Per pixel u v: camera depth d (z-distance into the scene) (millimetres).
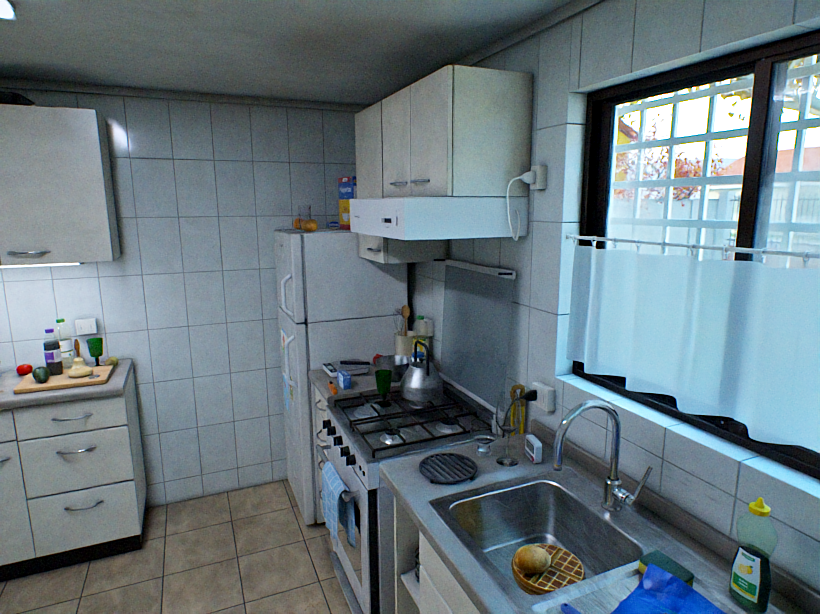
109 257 2452
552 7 1590
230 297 3009
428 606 1455
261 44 1940
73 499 2432
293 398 2800
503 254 2001
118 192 2698
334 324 2650
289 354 2803
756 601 1049
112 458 2469
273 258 3068
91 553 2570
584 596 1109
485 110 1695
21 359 2654
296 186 3050
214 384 3057
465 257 2277
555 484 1547
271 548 2665
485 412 2078
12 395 2298
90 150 2350
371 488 1790
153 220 2784
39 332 2665
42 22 1697
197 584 2412
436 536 1305
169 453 3022
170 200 2800
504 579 1151
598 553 1391
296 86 2626
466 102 1664
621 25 1392
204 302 2957
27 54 2052
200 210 2867
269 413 3219
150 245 2799
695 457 1290
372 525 1835
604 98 1563
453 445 1896
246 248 2998
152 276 2828
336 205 3163
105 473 2468
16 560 2381
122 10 1597
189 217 2851
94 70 2298
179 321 2921
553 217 1712
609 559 1355
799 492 1070
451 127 1660
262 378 3164
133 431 2645
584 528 1439
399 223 1689
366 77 2448
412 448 1870
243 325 3065
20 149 2249
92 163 2362
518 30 1782
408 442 1848
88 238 2405
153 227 2790
